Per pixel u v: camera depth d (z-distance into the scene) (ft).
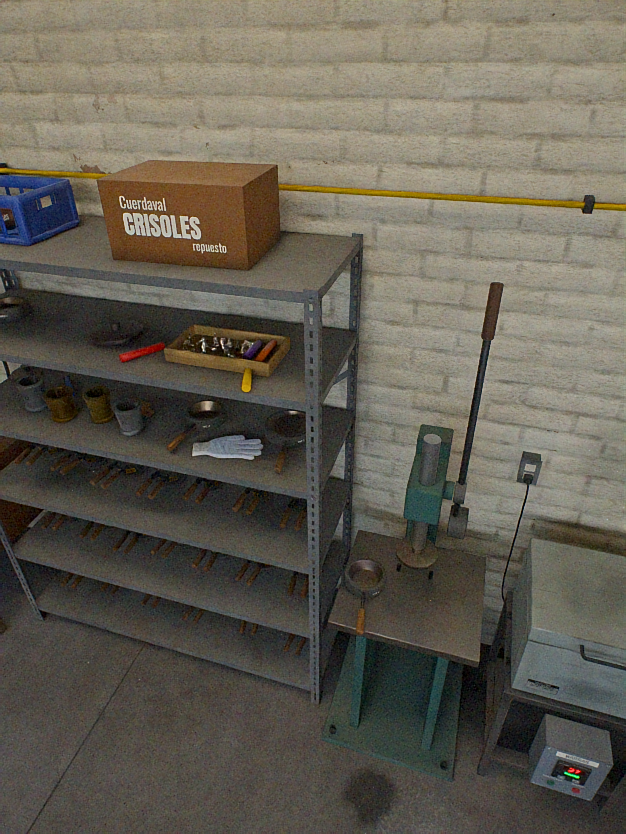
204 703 8.132
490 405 6.557
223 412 6.837
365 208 5.756
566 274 5.513
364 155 5.485
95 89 5.951
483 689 8.259
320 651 7.453
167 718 7.958
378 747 7.508
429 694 7.354
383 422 7.162
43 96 6.168
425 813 6.951
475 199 5.261
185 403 7.294
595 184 5.030
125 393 7.517
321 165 5.666
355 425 7.303
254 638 8.560
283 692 8.255
